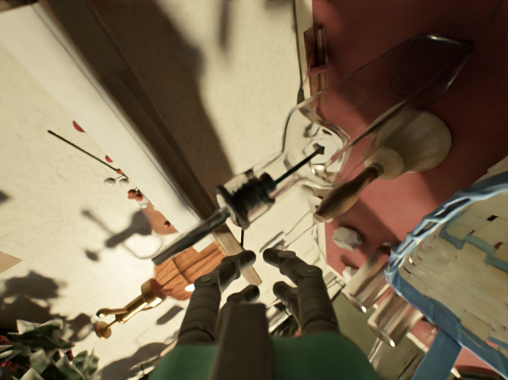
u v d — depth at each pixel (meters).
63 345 0.244
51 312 0.263
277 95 0.316
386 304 0.323
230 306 0.067
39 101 0.175
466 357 0.376
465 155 0.197
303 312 0.098
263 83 0.293
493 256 0.210
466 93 0.172
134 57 0.198
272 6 0.252
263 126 0.327
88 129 0.108
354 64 0.231
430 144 0.202
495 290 0.196
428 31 0.168
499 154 0.177
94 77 0.101
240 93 0.279
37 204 0.205
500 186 0.099
